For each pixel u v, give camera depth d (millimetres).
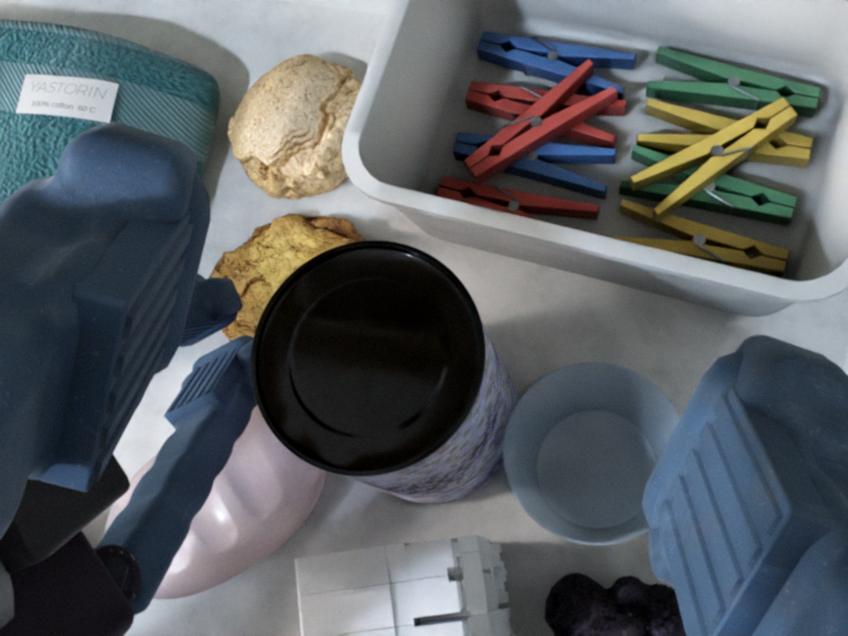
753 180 398
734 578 107
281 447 381
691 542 122
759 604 107
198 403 331
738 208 386
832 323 380
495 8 434
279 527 377
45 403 94
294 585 394
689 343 389
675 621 321
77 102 421
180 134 434
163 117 431
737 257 381
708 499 121
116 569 259
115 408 104
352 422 284
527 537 381
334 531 397
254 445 382
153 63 435
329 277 298
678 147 400
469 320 286
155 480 301
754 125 384
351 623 290
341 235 424
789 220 383
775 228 391
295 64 435
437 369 283
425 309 289
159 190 112
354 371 288
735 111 408
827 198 368
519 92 418
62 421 99
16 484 87
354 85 434
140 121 427
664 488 137
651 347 391
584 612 334
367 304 293
